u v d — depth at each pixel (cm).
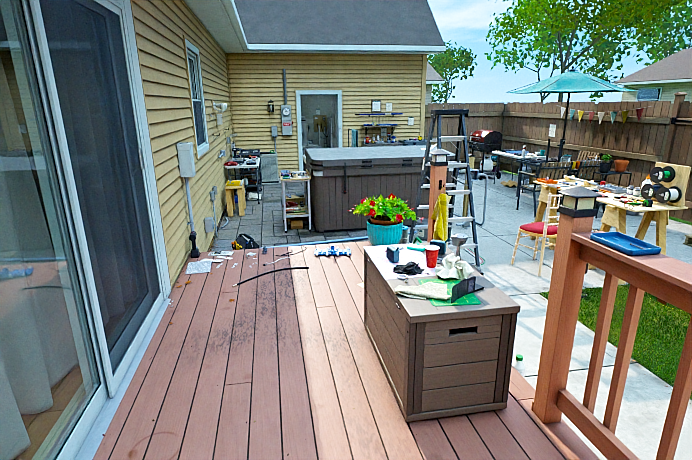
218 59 818.0
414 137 1115.4
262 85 1015.3
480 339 191.8
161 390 223.0
